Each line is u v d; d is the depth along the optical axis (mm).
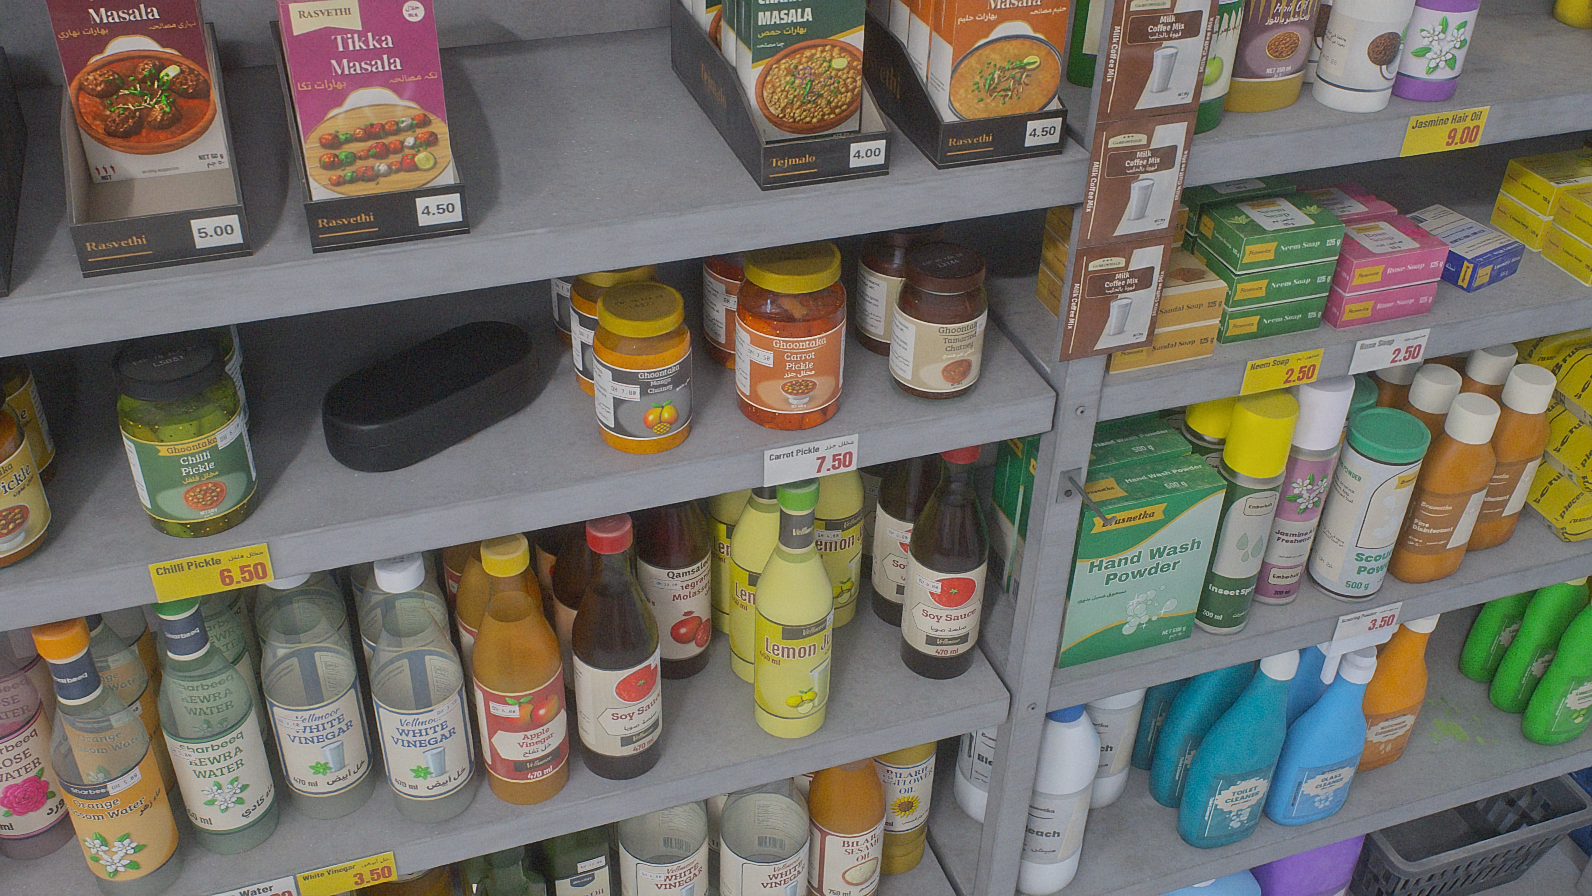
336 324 1172
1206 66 973
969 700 1296
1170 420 1378
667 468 1038
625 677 1145
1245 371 1176
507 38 1158
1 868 1124
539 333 1170
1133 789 1642
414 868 1171
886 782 1462
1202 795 1531
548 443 1052
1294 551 1372
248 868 1131
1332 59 1075
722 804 1409
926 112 990
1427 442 1325
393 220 876
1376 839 1801
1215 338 1162
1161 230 1036
